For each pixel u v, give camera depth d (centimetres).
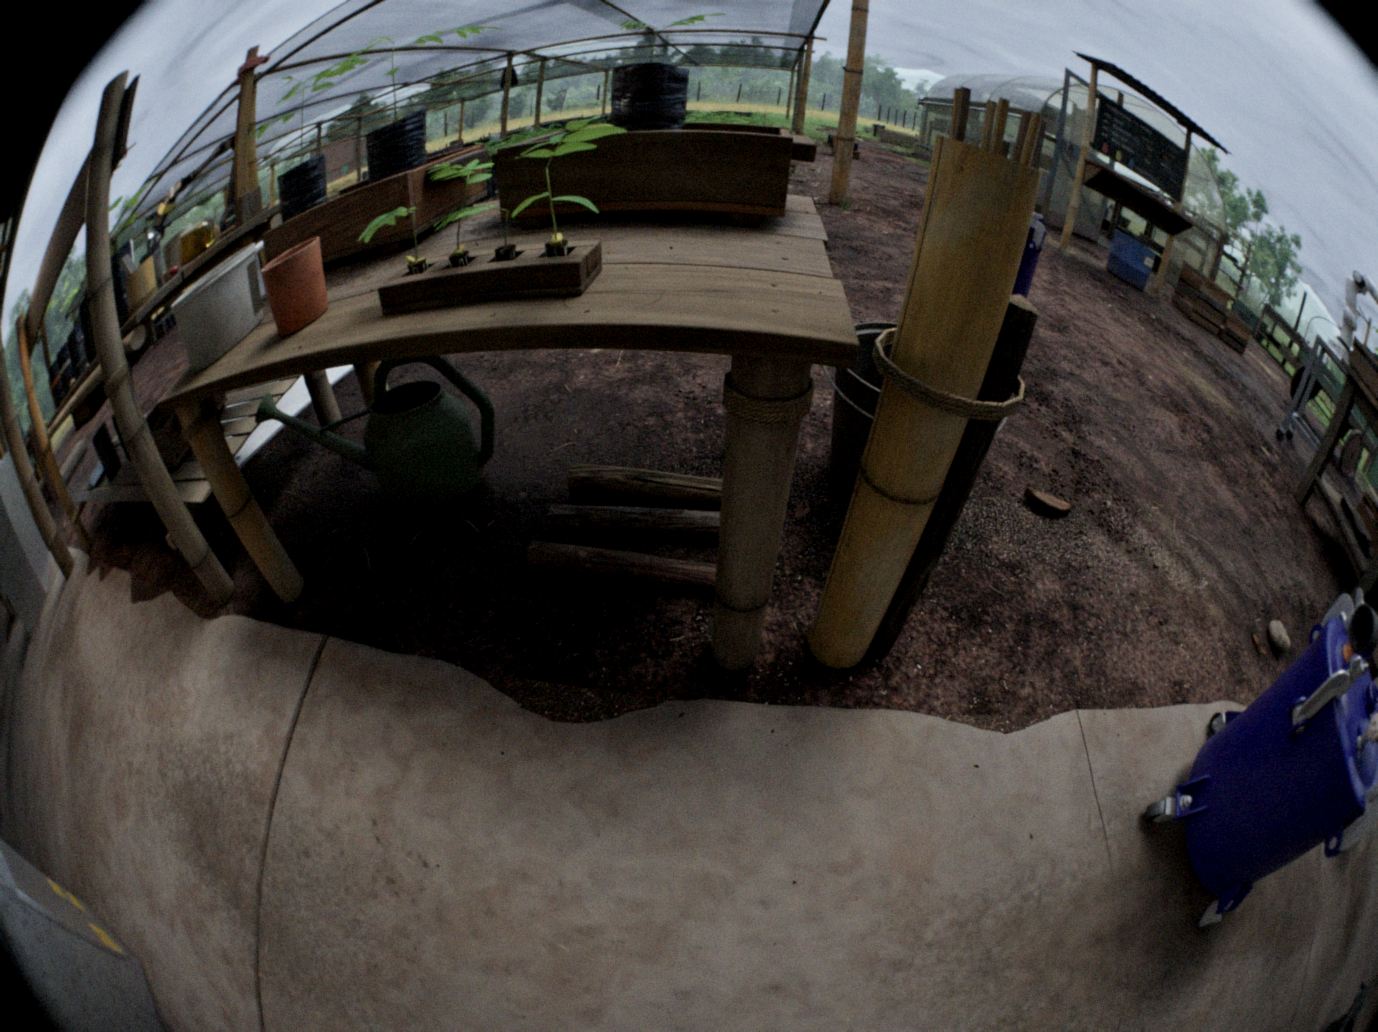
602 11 297.9
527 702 65.4
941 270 31.8
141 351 60.4
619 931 48.4
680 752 62.6
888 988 44.6
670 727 64.6
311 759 54.7
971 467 46.9
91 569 63.7
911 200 293.0
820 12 295.1
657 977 45.2
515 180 45.2
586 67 819.7
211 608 66.8
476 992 40.5
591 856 53.7
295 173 36.3
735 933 49.2
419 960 41.4
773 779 61.2
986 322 33.6
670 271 40.2
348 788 53.5
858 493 51.7
